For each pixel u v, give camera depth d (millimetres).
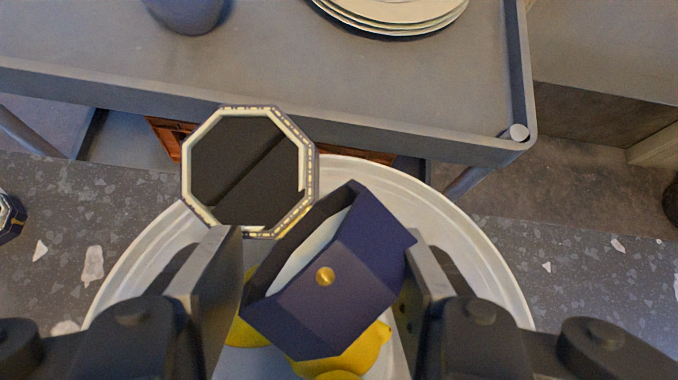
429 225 208
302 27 456
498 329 61
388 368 338
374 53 459
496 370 52
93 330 57
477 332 60
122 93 373
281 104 380
